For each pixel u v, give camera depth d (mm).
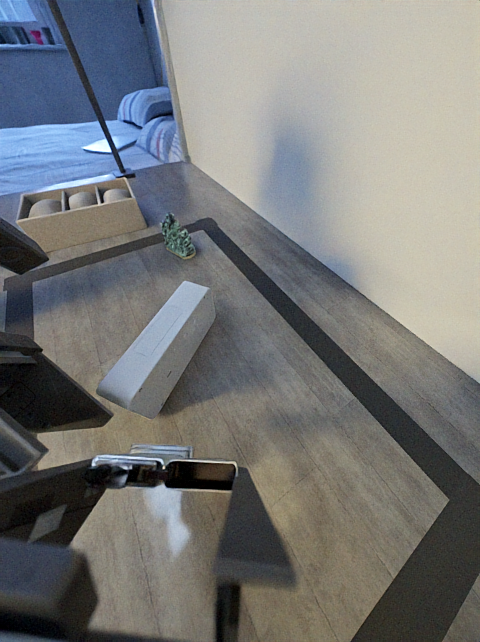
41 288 373
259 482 213
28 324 326
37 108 2239
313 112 306
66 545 100
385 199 275
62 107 2312
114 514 199
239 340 313
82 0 1935
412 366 290
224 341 311
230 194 600
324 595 171
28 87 2124
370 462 224
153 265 413
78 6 1946
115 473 97
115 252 436
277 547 54
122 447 231
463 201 216
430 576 177
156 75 2453
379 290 340
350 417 251
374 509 202
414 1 188
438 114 205
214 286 379
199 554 184
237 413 252
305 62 286
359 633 160
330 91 275
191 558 182
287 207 436
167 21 509
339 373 283
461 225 225
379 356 299
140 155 1212
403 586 174
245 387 271
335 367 288
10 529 76
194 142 662
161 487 210
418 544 188
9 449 94
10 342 150
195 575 177
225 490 109
